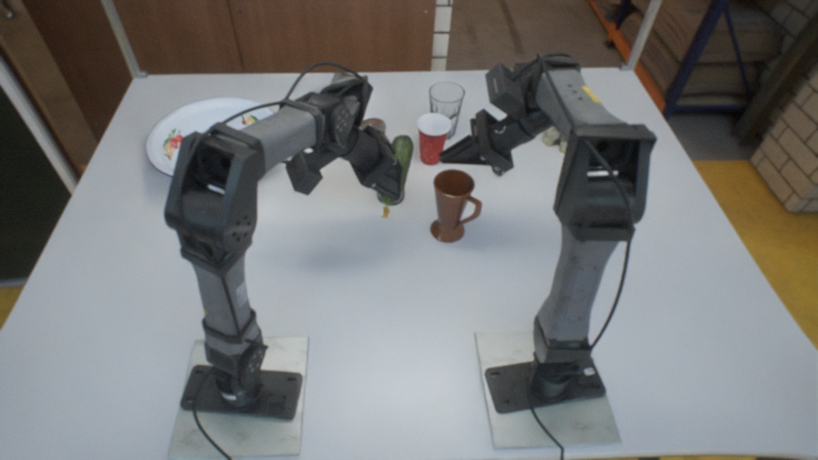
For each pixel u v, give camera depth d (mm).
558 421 819
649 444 803
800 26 2450
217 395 836
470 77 1494
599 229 617
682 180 1205
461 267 1033
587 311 716
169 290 996
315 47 1651
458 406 844
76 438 808
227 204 569
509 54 3206
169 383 869
